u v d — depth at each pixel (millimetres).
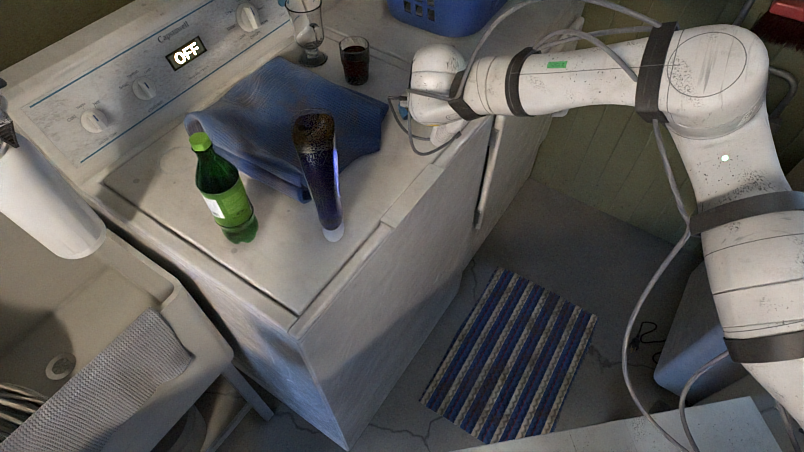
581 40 1576
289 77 1004
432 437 1510
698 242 1869
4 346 1100
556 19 1262
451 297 1709
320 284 780
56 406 725
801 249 384
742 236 411
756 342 389
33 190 598
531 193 2099
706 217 444
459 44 1177
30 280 1079
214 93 1065
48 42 976
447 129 796
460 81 586
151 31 941
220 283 785
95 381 761
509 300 1786
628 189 1885
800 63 1278
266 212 865
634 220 1976
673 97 432
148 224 853
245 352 1197
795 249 384
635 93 453
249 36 1106
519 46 1173
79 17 1003
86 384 749
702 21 1341
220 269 799
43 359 1096
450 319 1747
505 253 1916
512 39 1190
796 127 1391
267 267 797
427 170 925
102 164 927
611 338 1706
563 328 1721
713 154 472
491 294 1800
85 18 1014
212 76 1060
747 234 409
